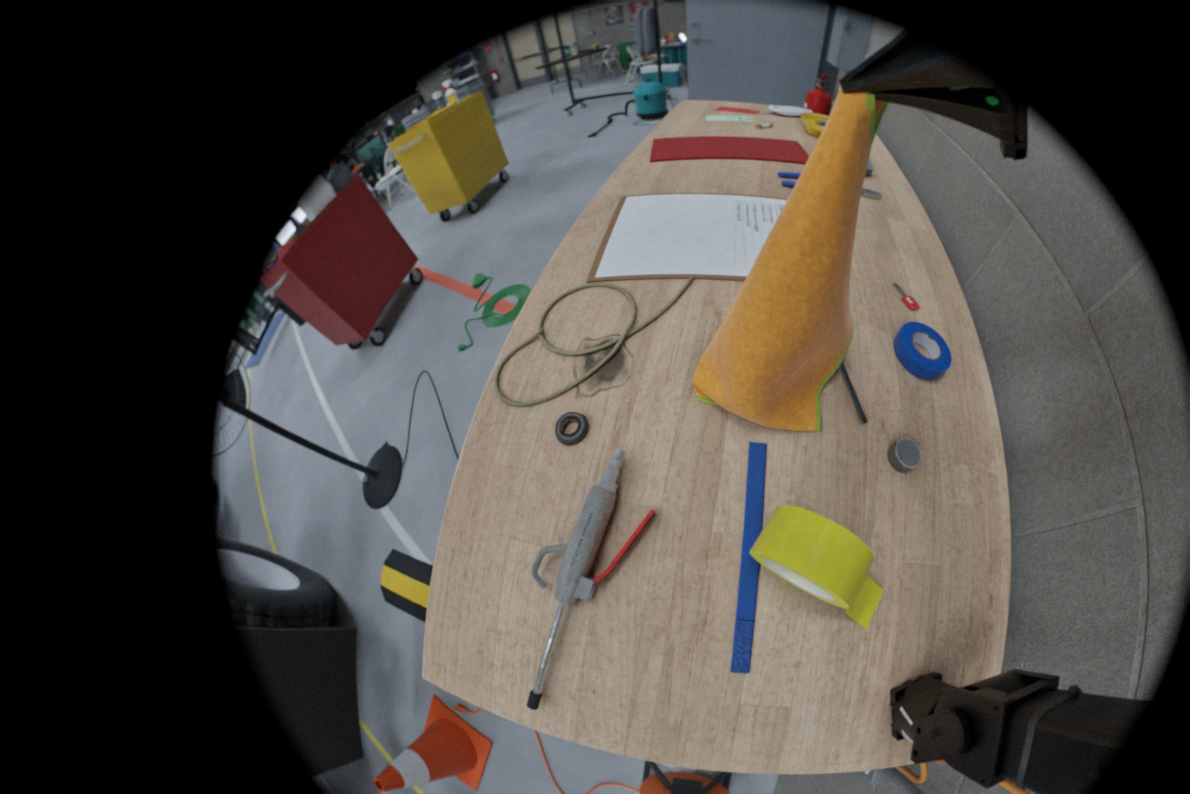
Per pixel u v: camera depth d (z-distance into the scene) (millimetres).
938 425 316
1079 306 191
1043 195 187
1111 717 55
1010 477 323
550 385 324
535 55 3165
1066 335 219
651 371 327
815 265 173
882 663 253
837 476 299
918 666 251
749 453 302
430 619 256
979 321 383
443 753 736
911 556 279
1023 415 303
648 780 794
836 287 196
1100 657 140
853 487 297
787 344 228
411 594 1002
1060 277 208
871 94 79
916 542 283
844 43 505
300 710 391
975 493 296
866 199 443
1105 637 142
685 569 277
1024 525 289
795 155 483
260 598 459
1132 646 109
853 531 286
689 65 1409
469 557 275
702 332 341
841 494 295
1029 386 290
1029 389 291
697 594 272
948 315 364
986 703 129
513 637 257
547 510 289
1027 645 239
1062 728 75
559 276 371
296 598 652
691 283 362
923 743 165
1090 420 197
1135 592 122
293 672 418
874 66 65
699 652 258
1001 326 334
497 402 319
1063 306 215
